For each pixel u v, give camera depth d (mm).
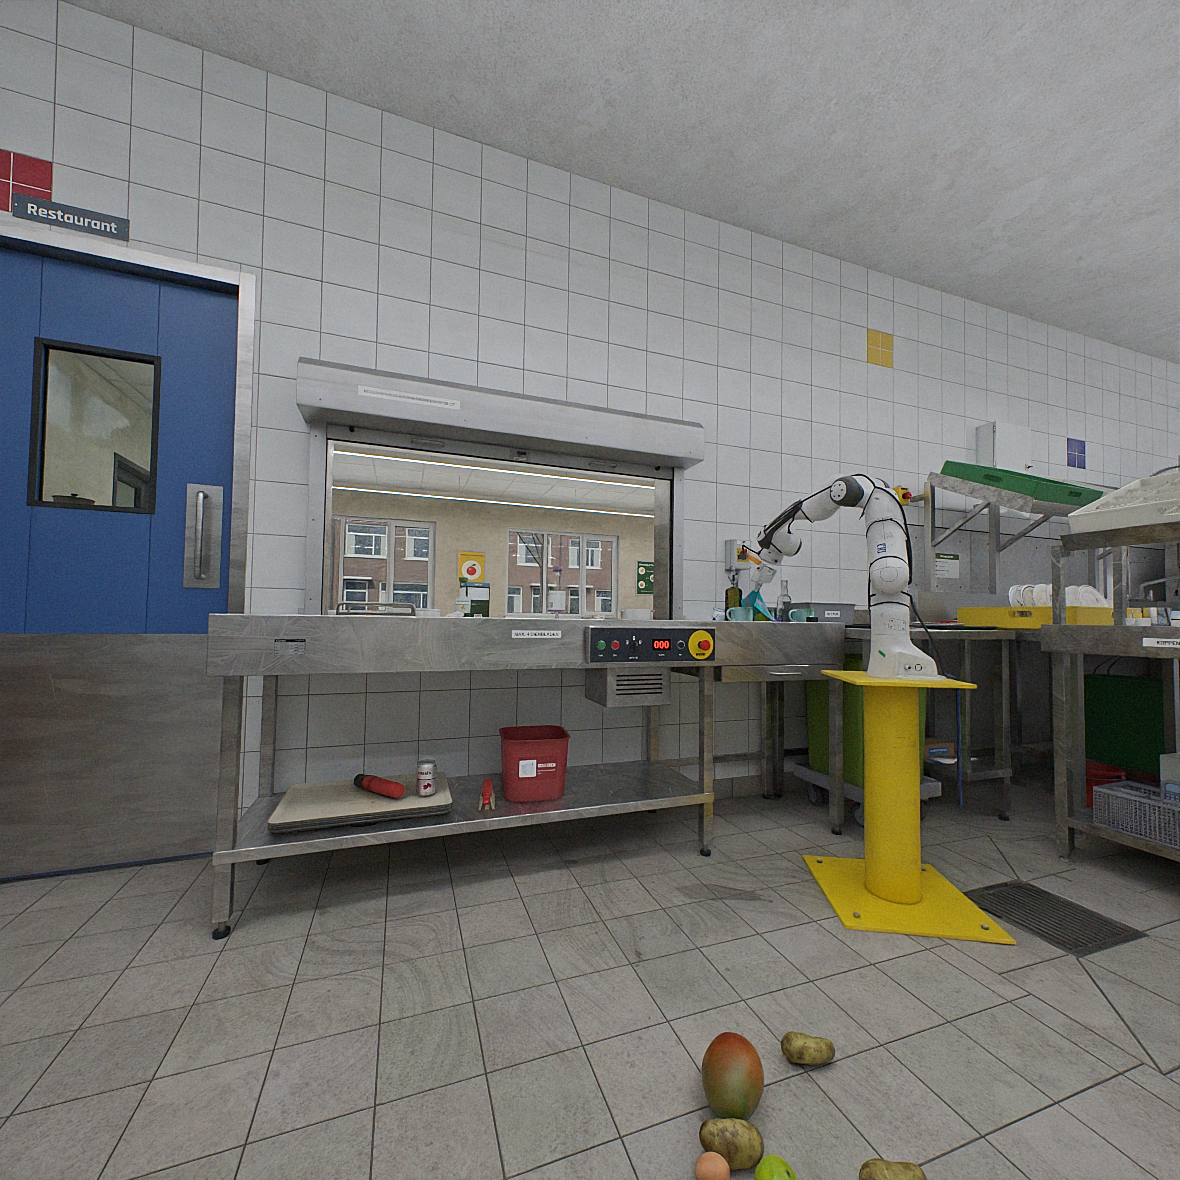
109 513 1828
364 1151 874
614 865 1875
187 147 1893
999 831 2252
